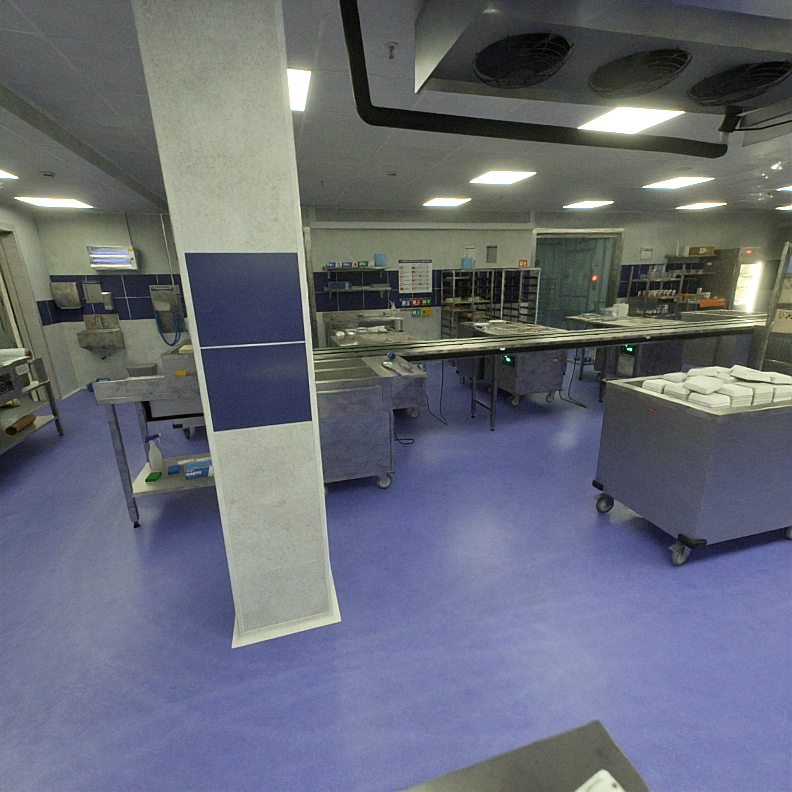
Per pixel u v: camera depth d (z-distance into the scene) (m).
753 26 1.524
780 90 2.065
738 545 2.473
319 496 1.813
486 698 1.616
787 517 2.345
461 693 1.636
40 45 2.072
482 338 4.374
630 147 2.264
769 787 1.347
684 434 2.163
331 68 2.301
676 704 1.589
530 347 4.116
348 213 6.830
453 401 5.354
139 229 6.107
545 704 1.591
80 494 3.242
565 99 2.069
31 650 1.893
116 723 1.571
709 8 1.412
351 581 2.238
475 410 4.714
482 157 4.103
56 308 6.047
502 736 1.487
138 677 1.743
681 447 2.187
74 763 1.452
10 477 3.562
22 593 2.236
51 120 2.941
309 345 1.628
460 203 6.675
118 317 6.317
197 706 1.618
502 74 1.805
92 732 1.545
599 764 0.598
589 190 5.967
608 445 2.675
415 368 3.116
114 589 2.237
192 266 1.449
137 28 1.250
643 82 1.763
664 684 1.663
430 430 4.373
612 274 8.669
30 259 5.552
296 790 1.351
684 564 2.321
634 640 1.855
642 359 5.351
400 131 3.307
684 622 1.946
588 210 7.941
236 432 1.642
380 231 7.045
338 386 2.800
